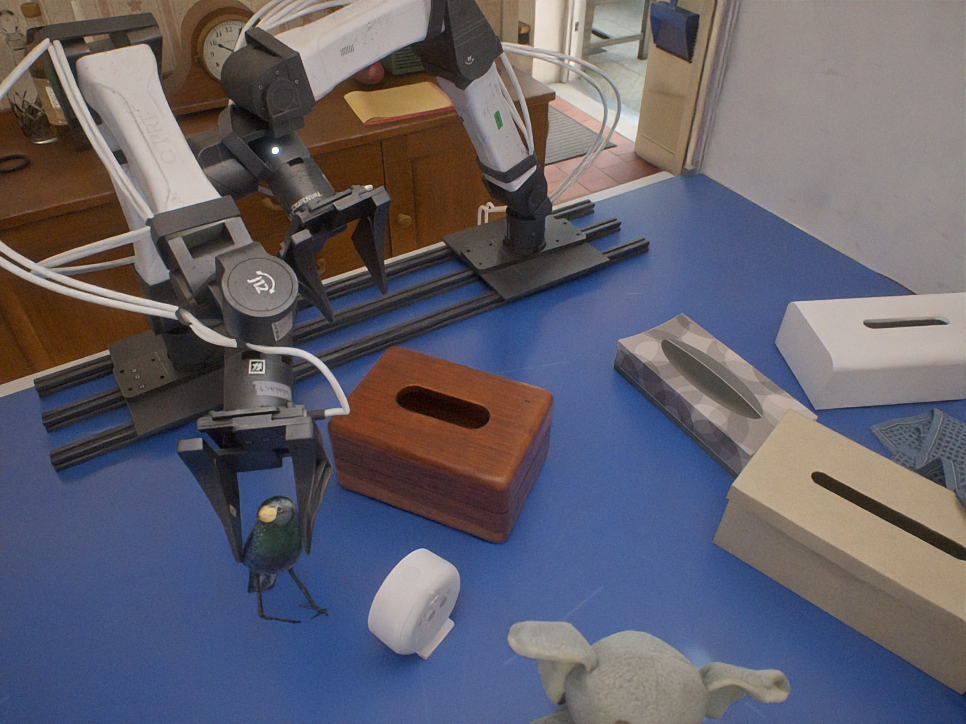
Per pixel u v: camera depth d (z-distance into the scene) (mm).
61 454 843
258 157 729
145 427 868
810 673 672
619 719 469
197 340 907
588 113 3748
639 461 866
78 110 596
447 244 1176
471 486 725
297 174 750
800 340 955
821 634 701
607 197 1349
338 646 692
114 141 718
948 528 680
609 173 3252
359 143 1608
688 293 1120
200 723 637
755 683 482
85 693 655
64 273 760
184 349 907
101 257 1485
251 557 586
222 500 576
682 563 761
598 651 502
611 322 1065
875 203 1130
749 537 738
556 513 809
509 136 977
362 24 743
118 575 747
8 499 819
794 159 1228
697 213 1301
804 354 947
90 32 613
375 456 761
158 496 824
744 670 488
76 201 1383
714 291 1124
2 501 817
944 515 691
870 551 661
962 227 1024
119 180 600
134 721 637
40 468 853
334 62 740
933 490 714
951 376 911
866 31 1047
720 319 1072
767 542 725
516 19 2124
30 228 1382
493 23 2111
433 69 879
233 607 721
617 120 1005
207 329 589
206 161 709
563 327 1056
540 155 1900
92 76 618
